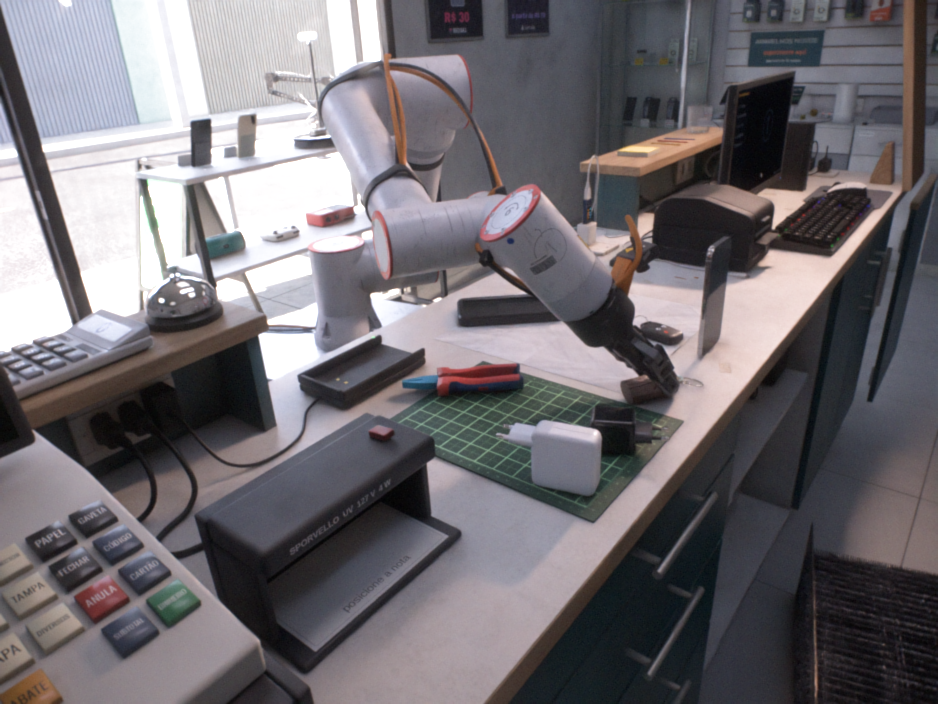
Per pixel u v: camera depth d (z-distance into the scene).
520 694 0.596
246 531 0.494
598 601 0.701
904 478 2.061
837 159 3.644
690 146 1.669
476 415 0.827
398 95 0.919
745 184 1.511
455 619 0.543
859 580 1.441
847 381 2.009
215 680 0.357
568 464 0.661
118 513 0.441
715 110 4.345
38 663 0.350
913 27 1.610
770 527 1.739
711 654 1.397
